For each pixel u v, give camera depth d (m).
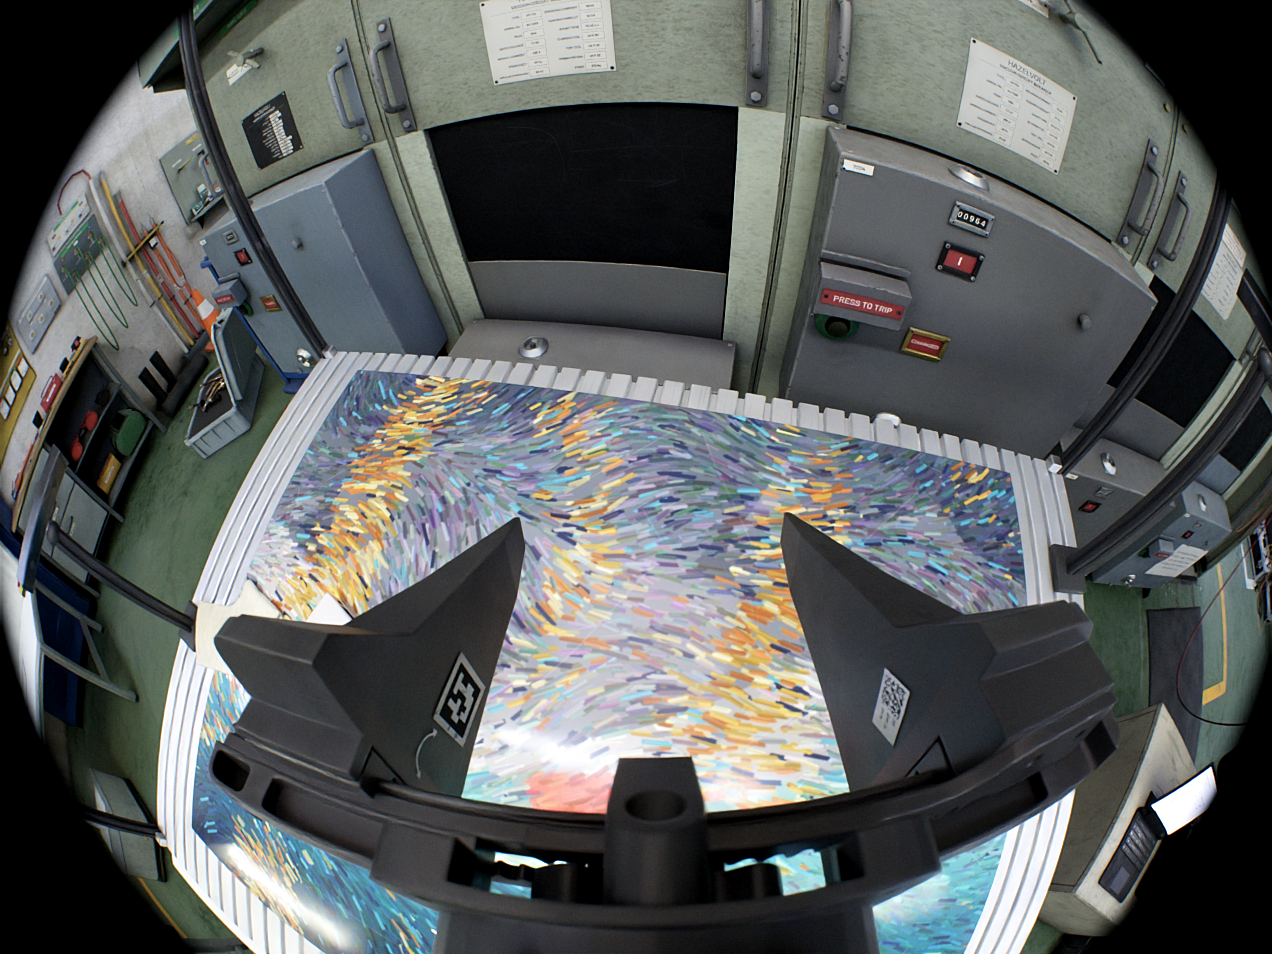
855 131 0.409
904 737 0.064
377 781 0.054
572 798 0.322
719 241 0.631
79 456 0.980
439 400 0.560
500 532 0.115
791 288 0.659
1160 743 0.340
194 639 0.373
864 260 0.449
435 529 0.463
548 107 0.481
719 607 0.407
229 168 0.314
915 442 0.490
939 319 0.482
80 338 0.907
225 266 0.624
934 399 0.597
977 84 0.278
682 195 0.577
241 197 0.361
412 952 0.214
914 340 0.523
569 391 0.552
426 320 0.839
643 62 0.400
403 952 0.212
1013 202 0.334
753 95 0.407
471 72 0.424
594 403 0.539
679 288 0.721
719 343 0.779
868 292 0.448
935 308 0.472
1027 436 0.583
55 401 0.736
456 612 0.087
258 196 0.571
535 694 0.372
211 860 0.209
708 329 0.783
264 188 0.586
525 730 0.355
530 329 0.828
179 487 1.450
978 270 0.399
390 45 0.362
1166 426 0.513
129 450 1.411
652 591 0.419
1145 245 0.290
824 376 0.629
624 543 0.445
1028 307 0.407
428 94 0.452
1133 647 0.839
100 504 1.227
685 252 0.662
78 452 0.969
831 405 0.674
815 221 0.514
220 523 1.328
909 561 0.414
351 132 0.501
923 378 0.572
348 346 0.809
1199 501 0.504
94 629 0.990
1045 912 0.358
